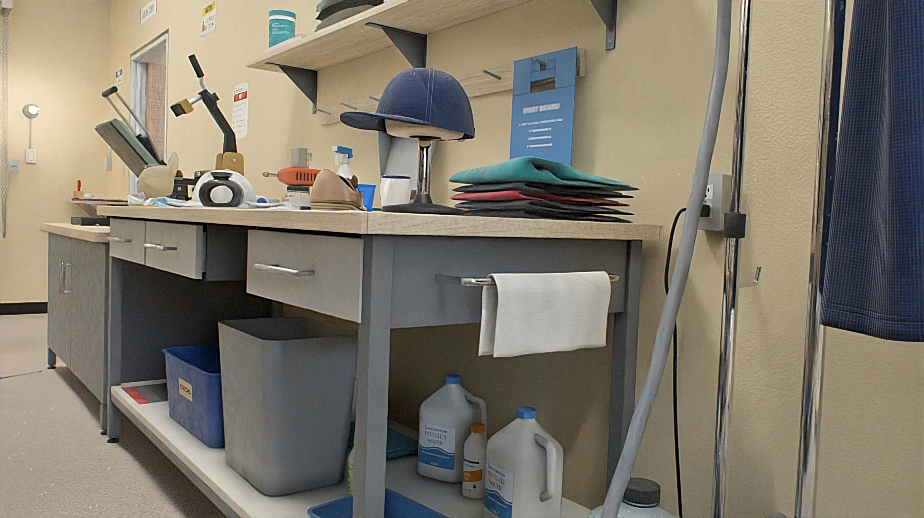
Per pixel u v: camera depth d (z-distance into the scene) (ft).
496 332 3.894
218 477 5.911
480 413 6.032
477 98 6.988
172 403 7.450
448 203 7.362
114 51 19.572
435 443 6.024
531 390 6.370
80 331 10.344
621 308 5.106
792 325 4.483
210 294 9.865
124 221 8.142
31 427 9.386
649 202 5.354
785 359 4.518
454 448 5.954
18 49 18.742
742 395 4.752
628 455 3.337
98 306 9.348
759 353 4.657
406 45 7.559
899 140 2.128
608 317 5.667
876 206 2.281
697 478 5.023
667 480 5.222
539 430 5.107
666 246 5.233
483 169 4.871
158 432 7.121
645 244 5.383
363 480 3.855
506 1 6.397
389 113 4.213
